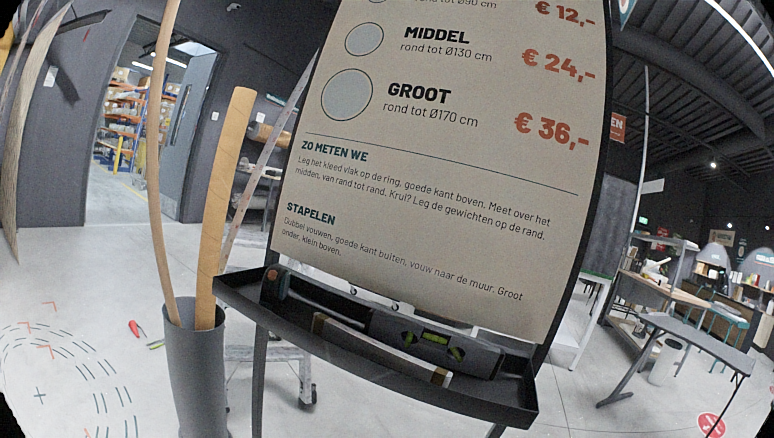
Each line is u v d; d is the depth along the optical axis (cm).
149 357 106.6
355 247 55.0
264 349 66.2
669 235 738.8
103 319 108.9
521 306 45.5
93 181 367.4
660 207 754.2
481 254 47.8
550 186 44.1
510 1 44.8
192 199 350.4
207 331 68.0
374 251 53.8
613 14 288.8
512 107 45.8
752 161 312.4
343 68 56.0
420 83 50.9
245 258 302.9
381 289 53.4
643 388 167.8
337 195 56.2
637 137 683.8
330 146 56.7
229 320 176.7
